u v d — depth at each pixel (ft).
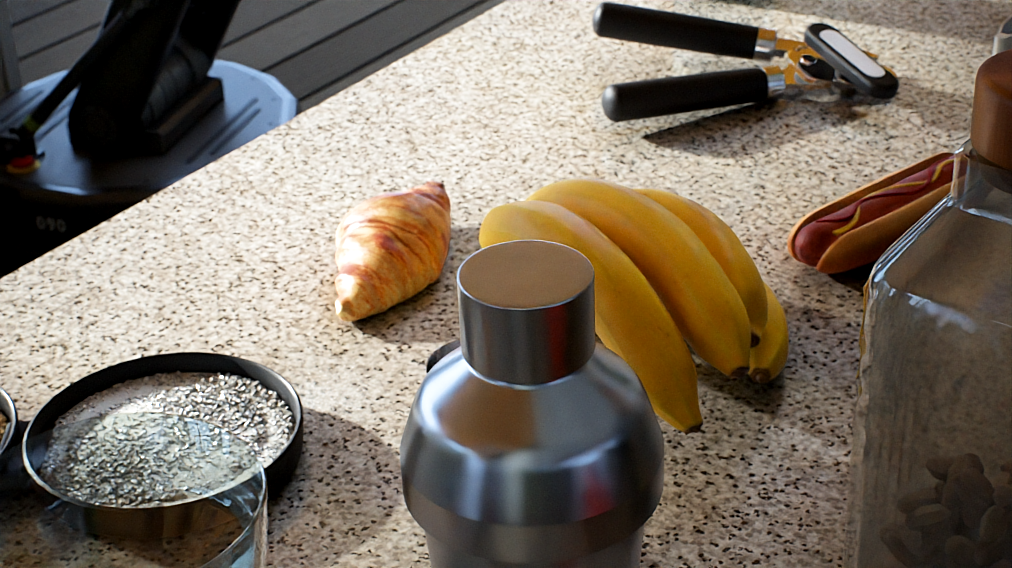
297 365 3.042
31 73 11.738
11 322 3.198
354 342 3.099
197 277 3.313
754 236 3.371
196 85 9.129
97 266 3.362
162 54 8.301
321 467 2.787
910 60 4.042
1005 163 2.050
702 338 2.744
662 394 2.701
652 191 3.049
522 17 4.348
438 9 12.464
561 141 3.752
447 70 4.090
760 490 2.697
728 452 2.783
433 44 4.224
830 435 2.812
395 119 3.874
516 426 1.946
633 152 3.695
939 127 3.742
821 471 2.732
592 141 3.746
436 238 3.230
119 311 3.218
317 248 3.392
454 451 1.964
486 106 3.915
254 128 8.984
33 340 3.143
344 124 3.861
